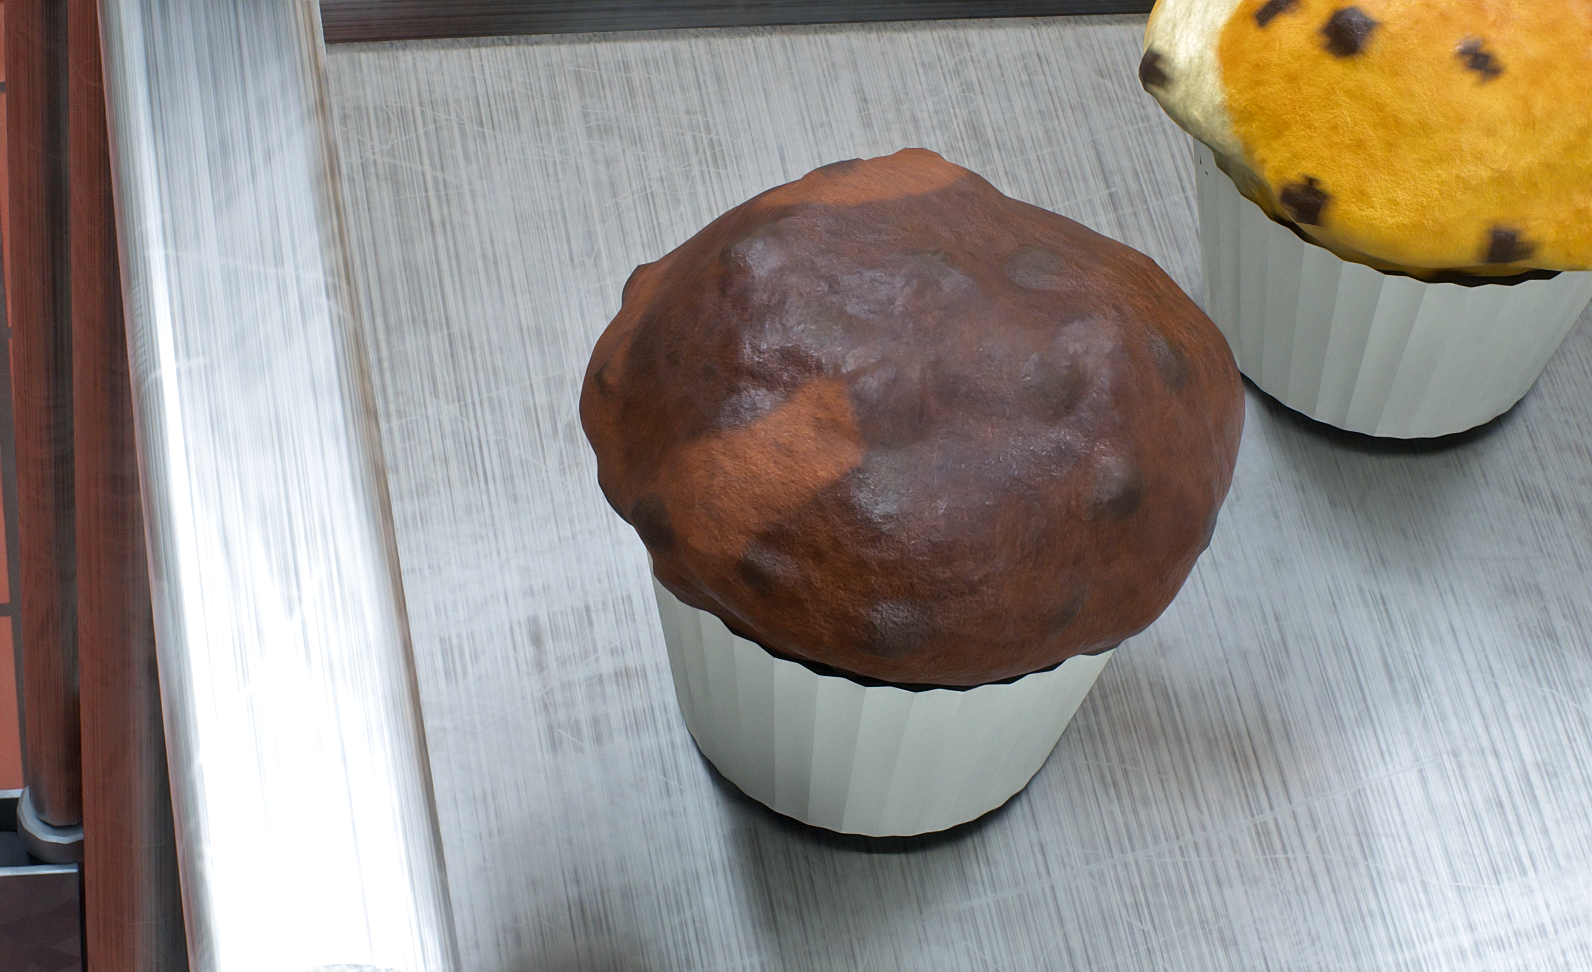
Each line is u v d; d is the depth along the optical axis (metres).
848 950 0.521
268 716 0.379
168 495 0.396
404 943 0.364
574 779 0.535
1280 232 0.560
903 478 0.481
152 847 0.894
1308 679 0.558
